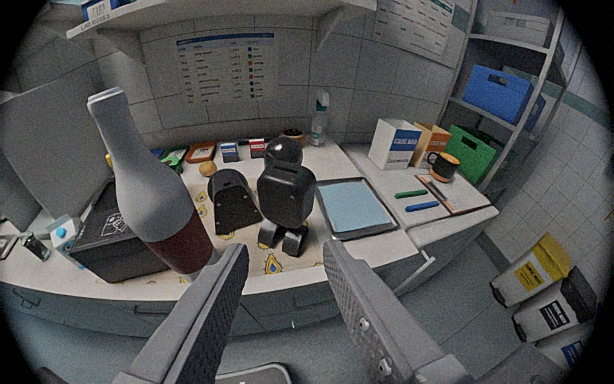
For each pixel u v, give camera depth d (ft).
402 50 1.835
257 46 1.567
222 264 0.268
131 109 1.583
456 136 2.499
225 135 2.141
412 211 1.574
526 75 2.165
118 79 1.306
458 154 2.525
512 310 2.703
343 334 2.891
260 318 1.792
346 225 1.185
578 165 1.539
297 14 1.355
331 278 0.320
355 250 1.059
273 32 1.500
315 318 2.529
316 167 1.755
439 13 1.453
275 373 1.828
